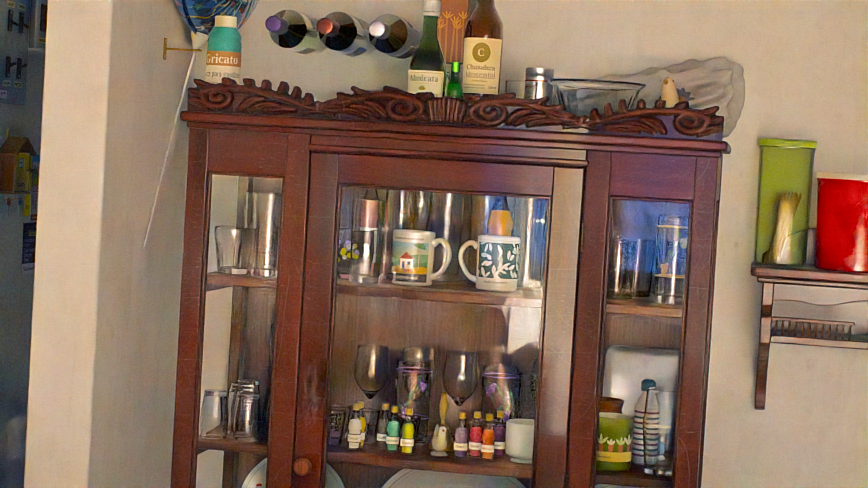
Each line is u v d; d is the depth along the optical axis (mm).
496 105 3181
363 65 3655
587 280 3191
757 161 3527
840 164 3500
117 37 3260
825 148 3504
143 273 3482
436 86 3264
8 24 5326
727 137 3536
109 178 3266
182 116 3293
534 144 3181
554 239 3191
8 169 5356
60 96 3244
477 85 3289
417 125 3199
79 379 3255
